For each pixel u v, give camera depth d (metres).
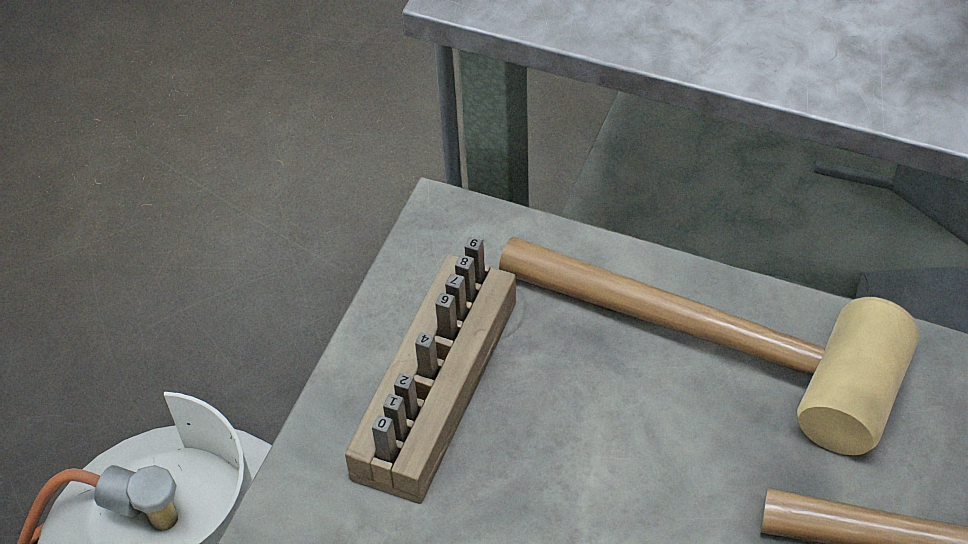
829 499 1.090
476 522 1.089
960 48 1.226
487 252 1.241
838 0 1.266
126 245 2.156
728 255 1.881
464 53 1.341
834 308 1.194
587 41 1.246
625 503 1.094
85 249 2.154
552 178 2.205
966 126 1.174
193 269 2.125
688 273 1.220
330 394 1.161
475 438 1.132
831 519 1.047
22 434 1.967
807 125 1.195
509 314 1.195
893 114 1.184
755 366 1.163
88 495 1.519
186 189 2.217
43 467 1.936
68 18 2.452
